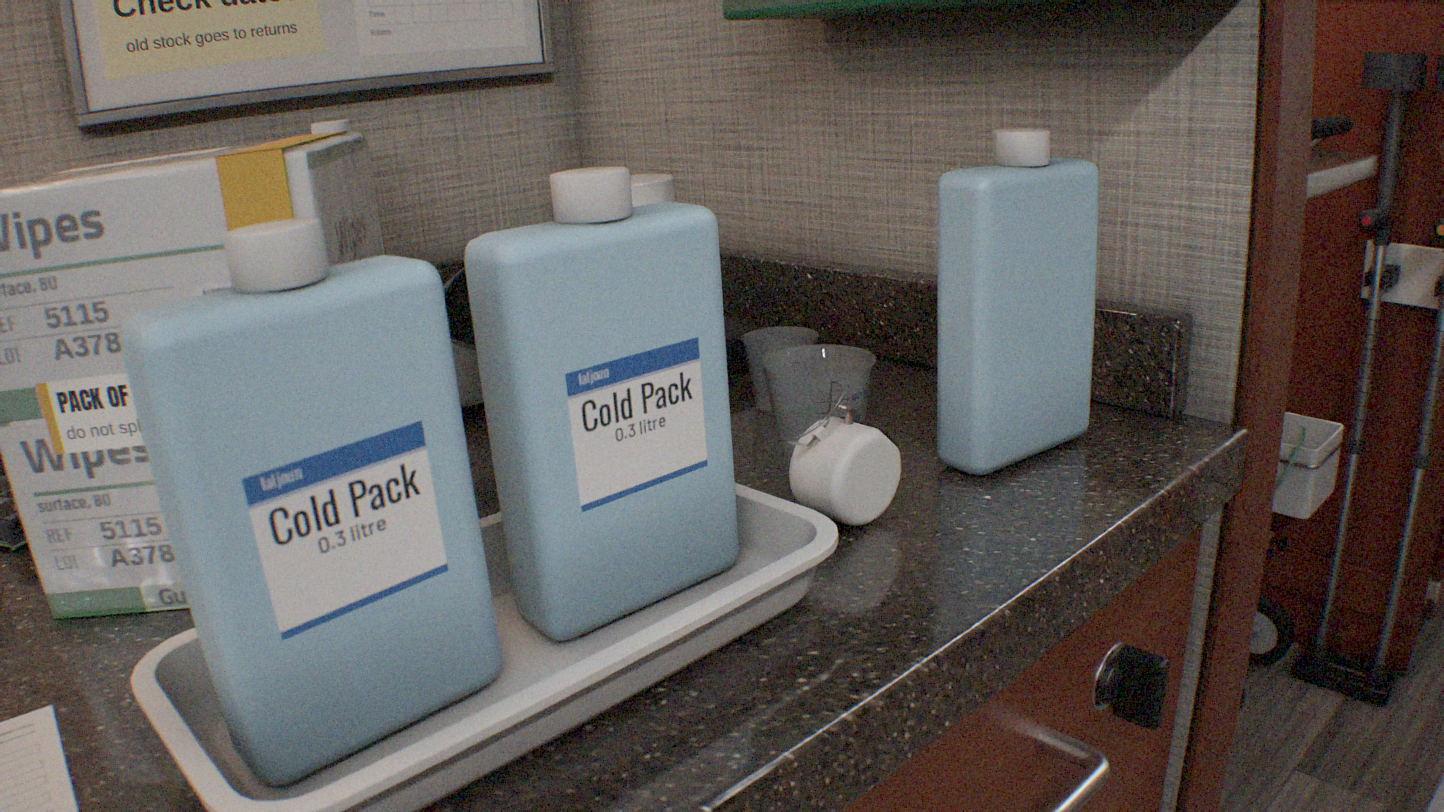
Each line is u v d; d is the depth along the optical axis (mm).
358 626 294
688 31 768
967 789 427
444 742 272
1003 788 452
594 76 867
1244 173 499
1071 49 550
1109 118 546
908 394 616
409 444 296
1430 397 1500
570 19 870
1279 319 533
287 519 272
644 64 816
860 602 387
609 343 343
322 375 272
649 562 376
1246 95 487
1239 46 482
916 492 480
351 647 294
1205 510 507
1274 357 539
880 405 600
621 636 370
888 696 334
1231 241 515
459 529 315
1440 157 1465
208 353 248
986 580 396
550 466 338
